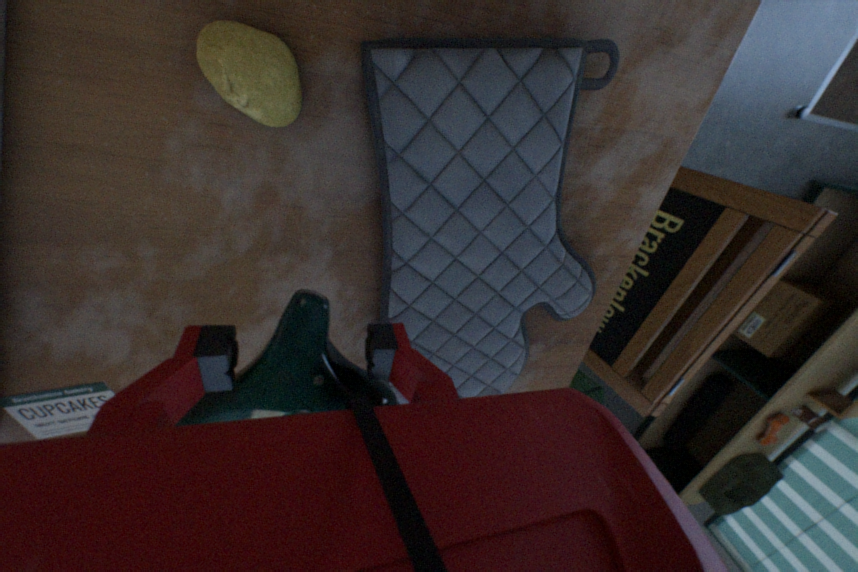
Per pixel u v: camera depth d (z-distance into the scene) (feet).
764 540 6.662
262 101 0.535
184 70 0.550
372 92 0.576
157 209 0.648
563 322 1.074
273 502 0.241
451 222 0.703
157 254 0.691
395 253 0.738
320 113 0.625
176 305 0.758
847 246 5.585
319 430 0.290
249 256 0.736
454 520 0.260
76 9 0.489
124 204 0.631
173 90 0.560
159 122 0.579
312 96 0.608
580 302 0.916
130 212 0.640
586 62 0.681
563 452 0.330
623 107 0.747
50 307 0.699
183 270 0.720
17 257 0.638
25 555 0.192
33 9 0.479
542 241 0.781
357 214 0.740
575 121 0.740
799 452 6.166
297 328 0.392
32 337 0.724
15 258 0.638
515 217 0.731
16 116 0.534
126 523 0.213
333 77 0.600
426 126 0.594
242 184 0.658
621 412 7.310
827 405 5.190
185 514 0.224
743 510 7.008
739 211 1.915
